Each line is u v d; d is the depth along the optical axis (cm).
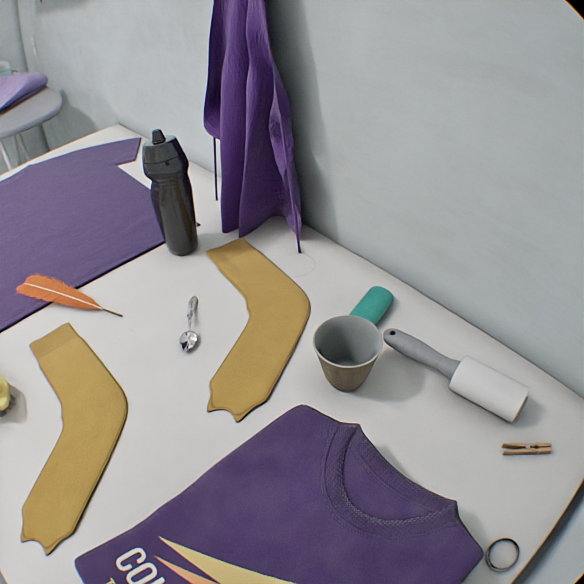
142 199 104.3
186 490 46.6
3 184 120.6
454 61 50.3
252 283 79.9
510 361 63.9
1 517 49.1
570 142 43.5
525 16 38.6
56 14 148.4
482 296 66.1
